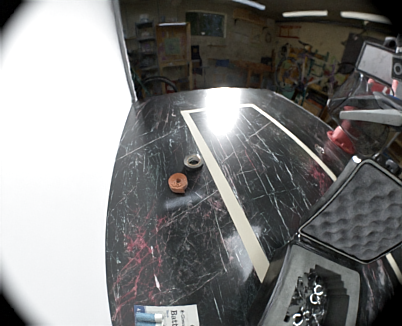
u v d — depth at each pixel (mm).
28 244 57
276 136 496
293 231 232
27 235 61
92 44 243
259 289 154
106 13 290
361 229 96
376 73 193
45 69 102
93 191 236
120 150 435
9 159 57
